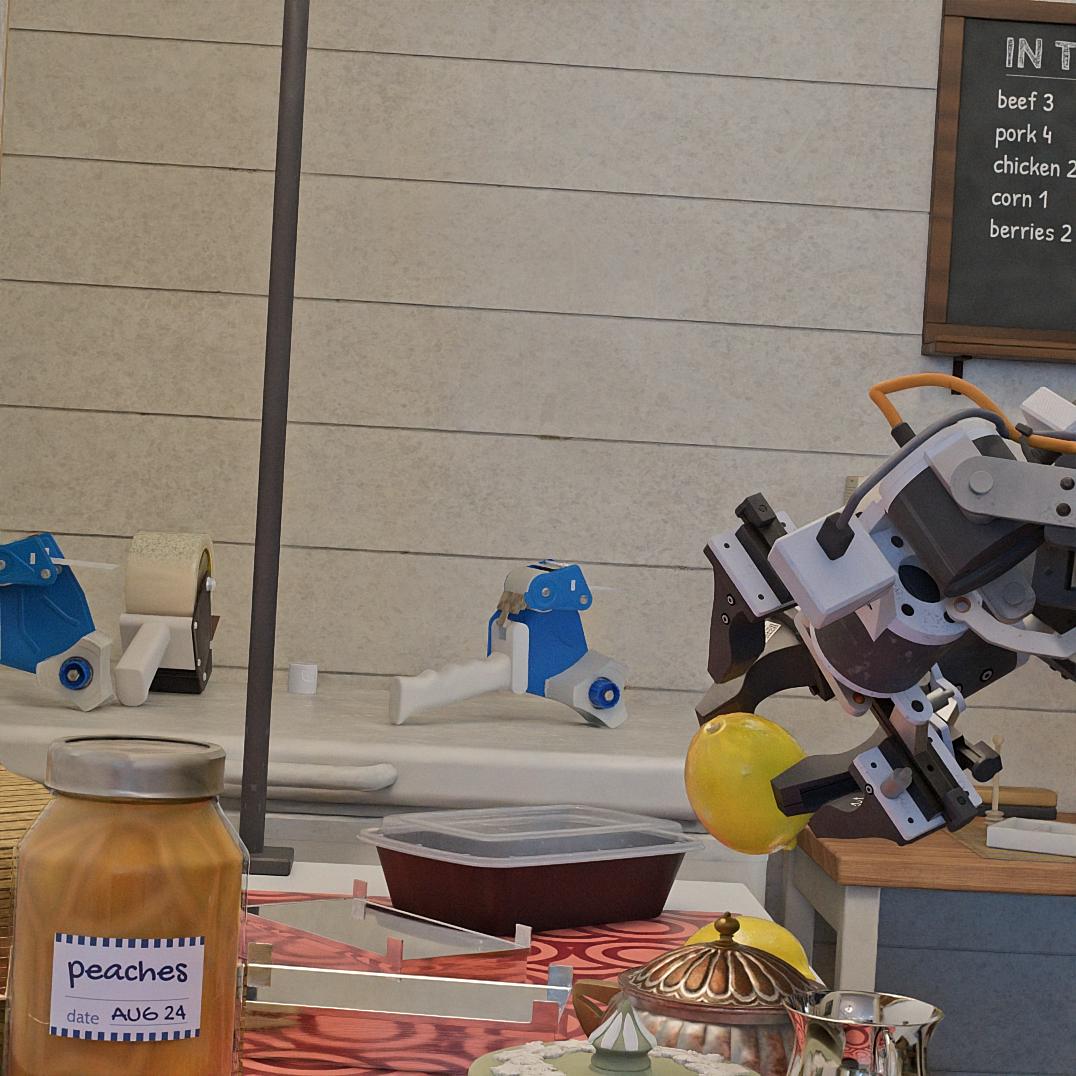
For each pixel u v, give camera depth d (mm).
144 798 983
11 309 2889
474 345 2918
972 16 2920
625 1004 969
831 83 2936
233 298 2902
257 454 2908
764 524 1132
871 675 1071
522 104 2914
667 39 2920
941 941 2965
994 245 2936
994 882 2510
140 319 2897
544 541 2928
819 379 2940
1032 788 2914
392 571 2920
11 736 2267
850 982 2522
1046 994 2973
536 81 2914
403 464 2917
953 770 1106
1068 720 2966
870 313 2941
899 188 2939
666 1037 1154
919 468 1006
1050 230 2939
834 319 2939
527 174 2916
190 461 2904
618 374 2928
